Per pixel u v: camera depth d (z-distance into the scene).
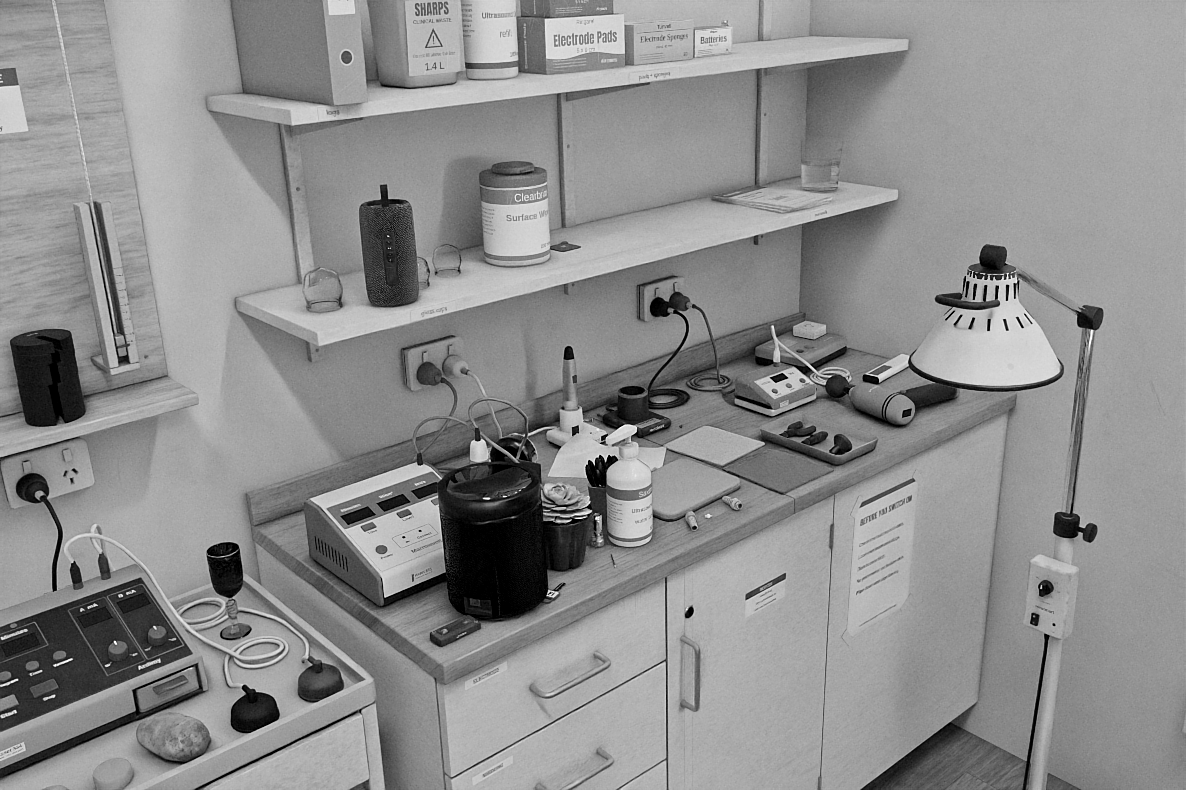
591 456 2.231
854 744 2.432
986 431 2.471
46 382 1.624
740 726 2.129
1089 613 2.499
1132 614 2.423
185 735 1.482
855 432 2.257
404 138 2.029
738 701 2.104
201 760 1.475
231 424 1.947
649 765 1.974
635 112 2.372
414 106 1.706
